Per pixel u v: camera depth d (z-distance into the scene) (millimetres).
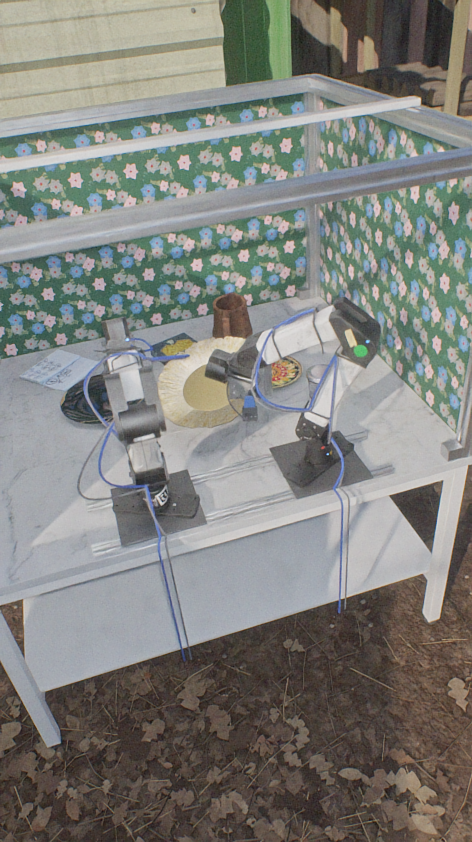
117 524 1417
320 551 1941
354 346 1260
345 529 2005
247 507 1434
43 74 1815
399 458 1556
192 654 1948
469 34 5006
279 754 1678
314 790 1604
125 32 1801
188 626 1762
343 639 1945
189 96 1808
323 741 1702
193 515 1410
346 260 2013
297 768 1651
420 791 1576
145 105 1788
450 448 1516
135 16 1800
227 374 1423
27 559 1389
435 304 1560
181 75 1917
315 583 1845
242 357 1365
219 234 2109
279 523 1490
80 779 1675
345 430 1664
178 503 1441
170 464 1612
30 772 1685
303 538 1990
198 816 1578
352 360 1281
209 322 2224
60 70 1821
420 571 1848
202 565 1936
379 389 1803
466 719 1717
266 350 1345
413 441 1604
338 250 2055
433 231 1492
